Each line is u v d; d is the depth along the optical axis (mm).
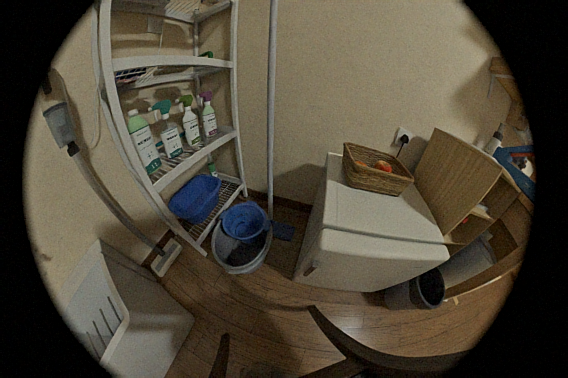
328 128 553
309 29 294
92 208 171
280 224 808
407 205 301
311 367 172
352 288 398
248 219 658
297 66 421
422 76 221
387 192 332
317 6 208
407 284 287
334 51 330
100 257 135
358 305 391
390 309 317
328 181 389
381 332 234
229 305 412
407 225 241
